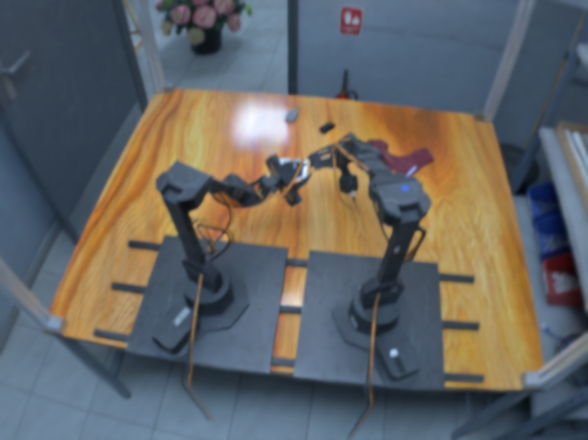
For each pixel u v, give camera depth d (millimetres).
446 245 1314
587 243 1141
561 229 1589
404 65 2165
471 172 1506
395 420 1660
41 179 1756
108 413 1661
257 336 1110
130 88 2447
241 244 1284
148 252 1297
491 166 1527
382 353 1025
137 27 3056
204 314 1118
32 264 2008
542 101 2155
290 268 1266
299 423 1659
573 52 1208
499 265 1268
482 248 1307
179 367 1797
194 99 1754
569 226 1200
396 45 2083
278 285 1201
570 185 1281
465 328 1130
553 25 1804
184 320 1077
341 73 2270
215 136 1612
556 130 1430
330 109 1710
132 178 1484
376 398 1719
